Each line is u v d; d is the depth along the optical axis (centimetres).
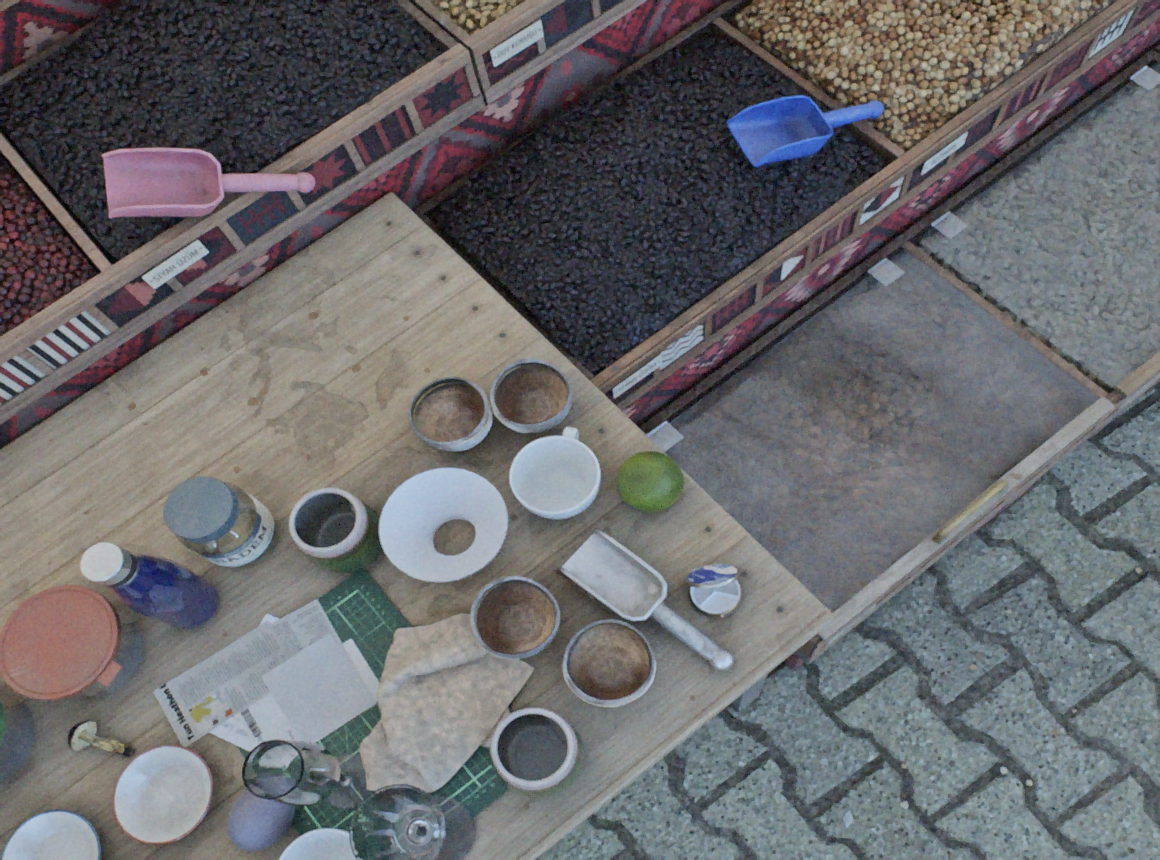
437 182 147.6
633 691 109.4
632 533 118.9
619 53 151.2
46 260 126.9
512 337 130.6
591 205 136.1
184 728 115.4
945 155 146.7
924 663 180.8
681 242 135.8
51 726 117.1
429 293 134.4
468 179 145.8
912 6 143.5
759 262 138.1
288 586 120.7
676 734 109.8
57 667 111.8
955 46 142.5
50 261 127.0
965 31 144.1
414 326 132.7
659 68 150.1
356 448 126.8
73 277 125.8
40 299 124.9
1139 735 172.7
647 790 177.3
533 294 135.3
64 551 125.4
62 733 116.7
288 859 103.9
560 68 145.5
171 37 130.4
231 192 126.8
